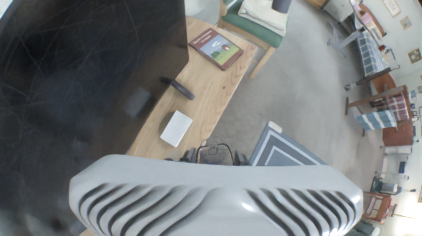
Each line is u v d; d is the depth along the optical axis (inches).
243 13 24.98
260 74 44.87
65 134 5.00
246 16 25.05
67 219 5.93
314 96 45.92
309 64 48.26
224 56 19.66
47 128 3.57
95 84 5.94
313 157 41.94
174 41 11.08
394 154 35.07
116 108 9.10
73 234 6.77
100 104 7.16
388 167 39.70
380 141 49.25
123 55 6.80
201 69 19.63
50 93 3.22
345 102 47.92
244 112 42.38
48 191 3.90
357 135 46.25
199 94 19.05
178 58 14.05
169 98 18.66
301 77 46.56
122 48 6.36
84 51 4.08
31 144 2.60
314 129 43.79
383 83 25.33
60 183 5.14
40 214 2.71
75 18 2.57
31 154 2.62
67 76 3.84
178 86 17.34
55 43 2.38
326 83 47.86
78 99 5.17
